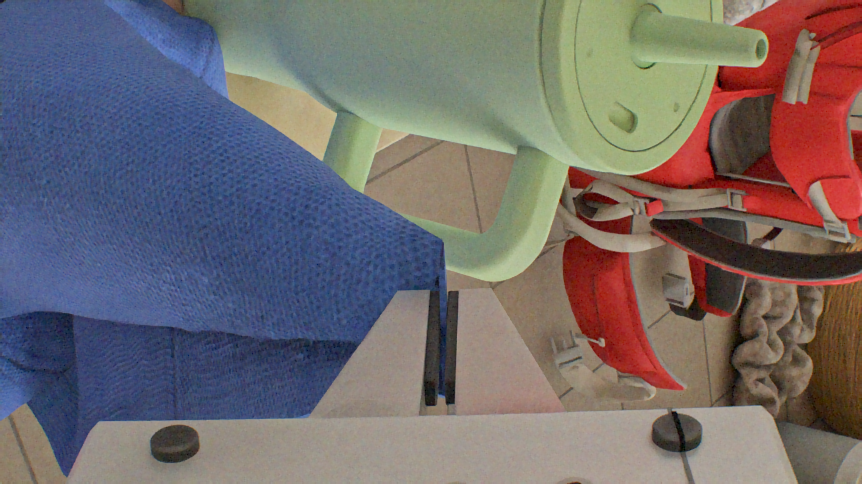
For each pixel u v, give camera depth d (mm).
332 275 247
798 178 1577
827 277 1685
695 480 143
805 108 1545
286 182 257
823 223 1644
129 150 278
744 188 1725
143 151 276
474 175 1863
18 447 1426
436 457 150
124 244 284
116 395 367
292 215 253
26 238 309
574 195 2028
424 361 209
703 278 2194
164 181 271
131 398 355
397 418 158
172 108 278
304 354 271
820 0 1614
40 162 294
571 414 157
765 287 2370
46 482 1459
